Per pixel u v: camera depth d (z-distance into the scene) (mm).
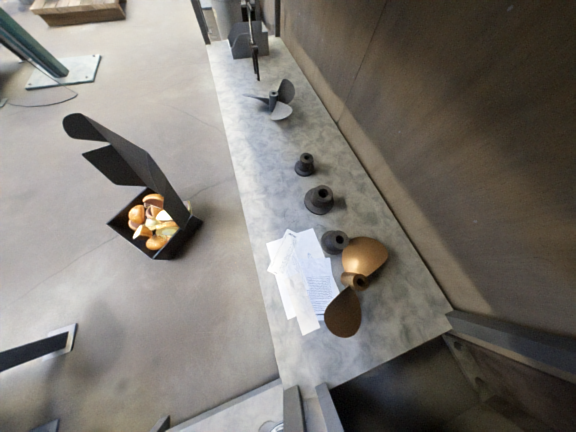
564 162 294
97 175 907
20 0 1800
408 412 550
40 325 617
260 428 458
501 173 373
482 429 497
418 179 568
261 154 781
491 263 436
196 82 1307
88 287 675
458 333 582
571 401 399
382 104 624
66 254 727
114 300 659
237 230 799
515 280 400
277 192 695
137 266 715
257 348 609
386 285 553
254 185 706
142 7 1896
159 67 1381
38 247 736
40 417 518
